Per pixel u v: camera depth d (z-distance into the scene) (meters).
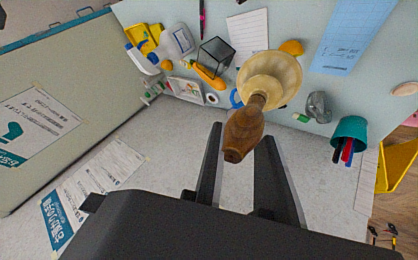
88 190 0.588
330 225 0.340
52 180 0.683
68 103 0.624
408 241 1.993
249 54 0.405
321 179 0.407
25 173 0.593
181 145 0.624
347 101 0.359
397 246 2.243
